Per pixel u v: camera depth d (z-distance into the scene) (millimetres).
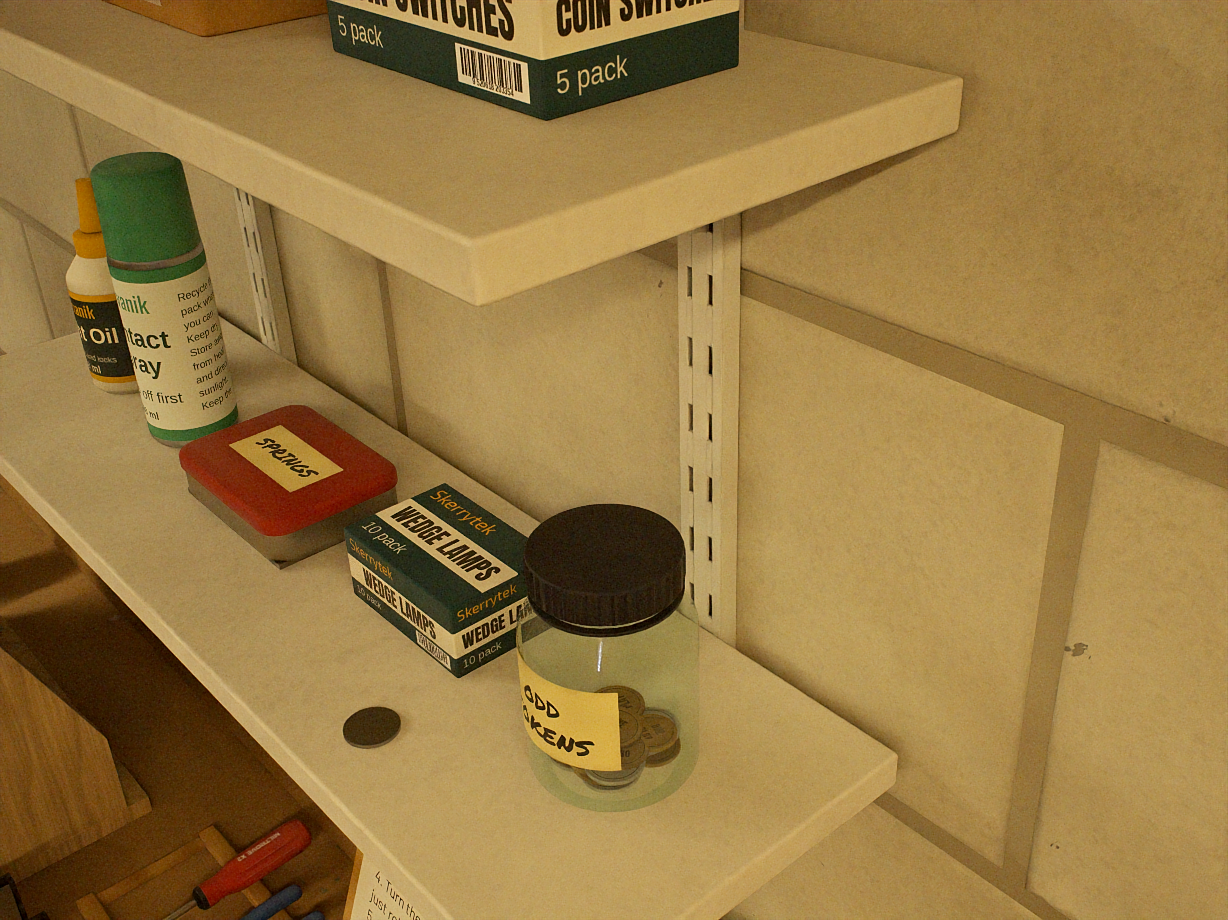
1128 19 386
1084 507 461
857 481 540
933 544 521
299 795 1230
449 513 658
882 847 616
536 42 383
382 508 717
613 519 527
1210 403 410
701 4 416
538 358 688
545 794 548
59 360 912
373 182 353
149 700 1374
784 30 484
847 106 395
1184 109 383
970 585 514
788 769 555
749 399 573
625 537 516
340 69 452
